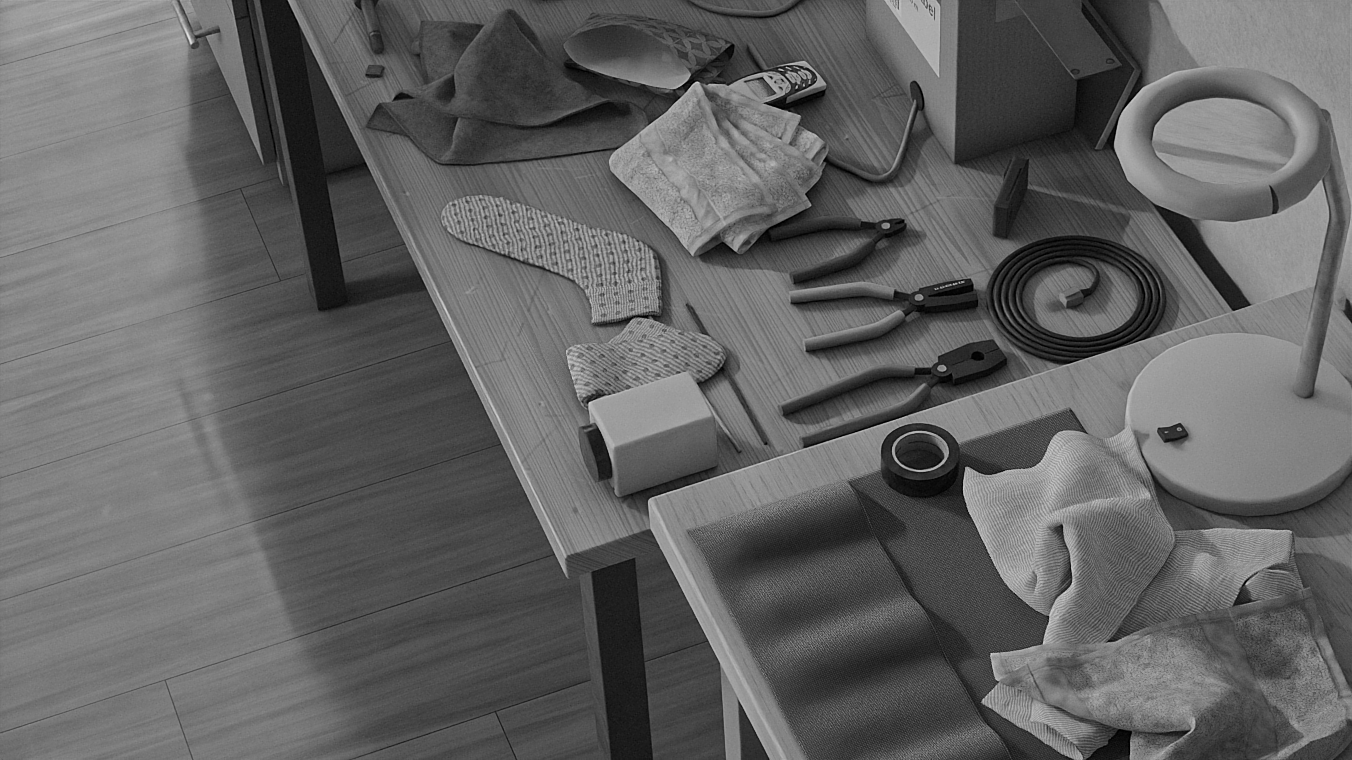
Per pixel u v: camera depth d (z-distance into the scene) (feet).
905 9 8.942
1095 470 7.432
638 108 9.126
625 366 8.415
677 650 11.076
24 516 11.702
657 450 8.032
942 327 8.495
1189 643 7.089
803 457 7.648
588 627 8.545
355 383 12.095
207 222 12.789
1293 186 6.710
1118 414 7.690
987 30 8.621
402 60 9.415
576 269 8.712
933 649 7.175
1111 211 8.779
